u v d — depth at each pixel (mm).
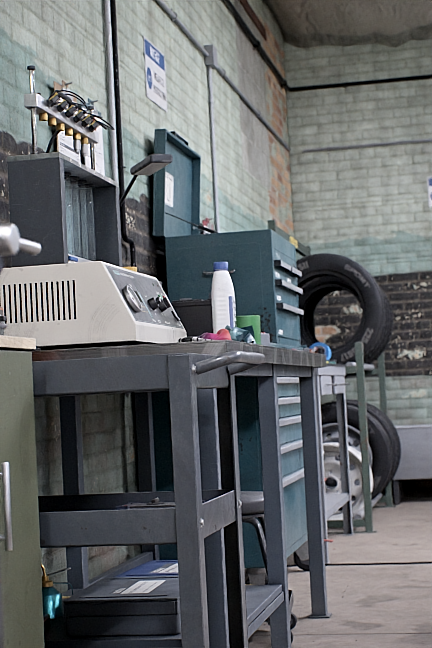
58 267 3061
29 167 3096
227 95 7142
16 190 3100
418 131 9214
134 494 2849
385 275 9220
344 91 9332
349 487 7007
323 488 5946
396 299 9196
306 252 8565
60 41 4276
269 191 8389
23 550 2295
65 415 3872
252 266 5176
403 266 9196
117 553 4555
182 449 2401
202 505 2459
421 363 9145
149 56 5435
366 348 7503
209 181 6542
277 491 3737
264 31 8532
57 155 3083
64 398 3875
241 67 7644
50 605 3329
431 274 9155
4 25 3768
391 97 9263
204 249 5218
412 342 9164
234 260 5192
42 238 3082
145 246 5196
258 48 8156
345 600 4879
